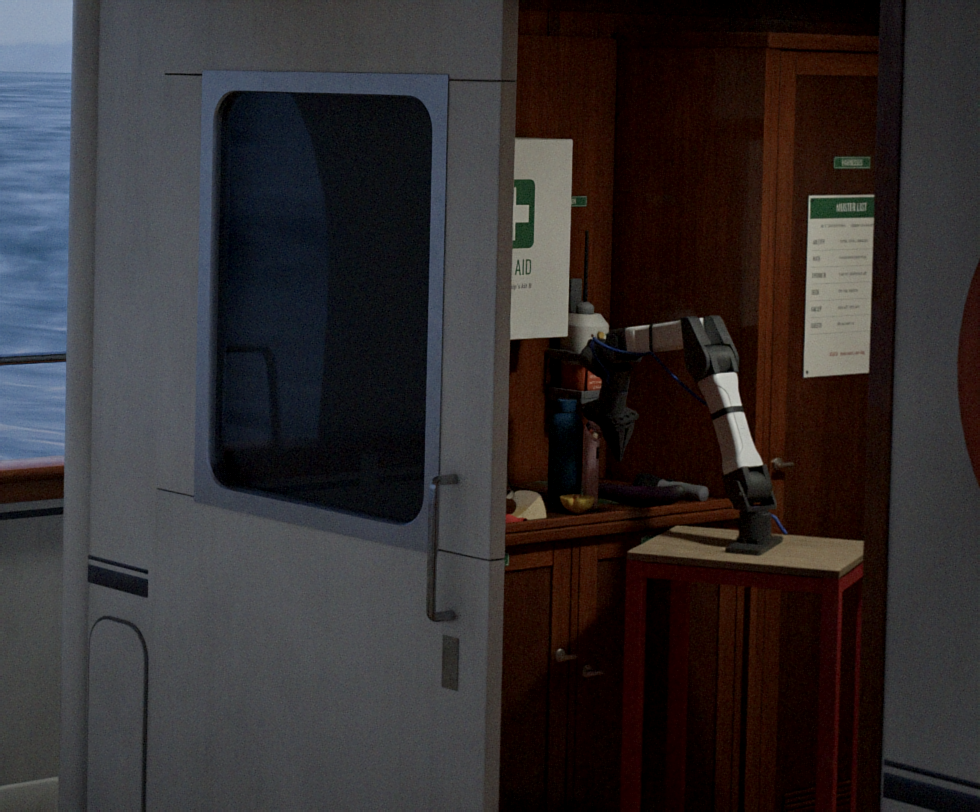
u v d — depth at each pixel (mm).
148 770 5263
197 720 5064
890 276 3867
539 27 6101
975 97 3759
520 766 5555
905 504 3859
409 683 4607
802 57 5961
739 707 5936
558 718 5605
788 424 5998
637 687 5412
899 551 3868
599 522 5627
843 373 6096
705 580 5354
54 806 6509
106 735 5359
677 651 5722
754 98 5918
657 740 5794
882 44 3874
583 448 5799
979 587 3763
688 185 6069
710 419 6026
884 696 3891
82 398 5399
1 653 6405
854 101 6080
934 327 3817
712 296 6018
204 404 5033
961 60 3777
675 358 6105
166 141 5119
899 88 3853
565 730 5619
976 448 3636
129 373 5297
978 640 3765
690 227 6066
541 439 6142
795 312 5995
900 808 3871
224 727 5001
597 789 5692
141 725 5269
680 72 6084
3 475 6361
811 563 5320
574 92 6154
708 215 6024
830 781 5269
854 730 5583
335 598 4754
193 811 5076
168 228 5117
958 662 3791
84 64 5374
